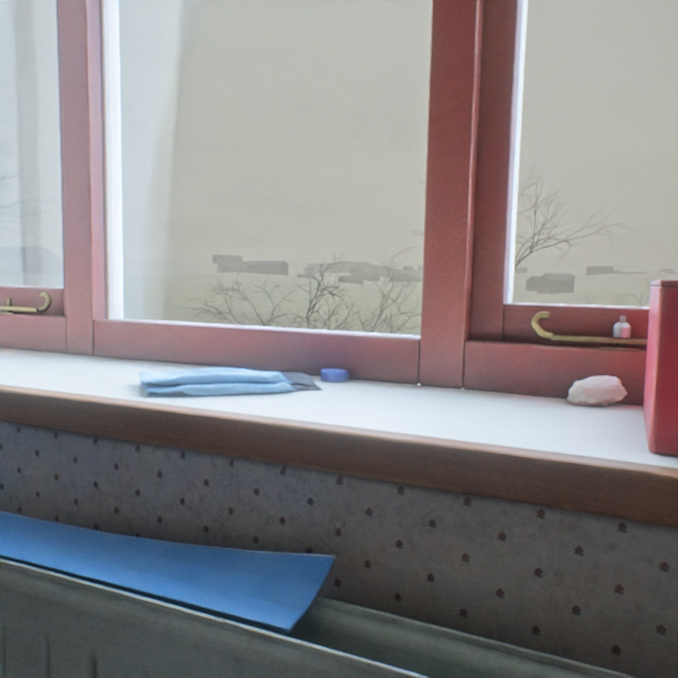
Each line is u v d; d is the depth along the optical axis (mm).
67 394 599
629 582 422
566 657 442
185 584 477
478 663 417
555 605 442
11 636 514
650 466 402
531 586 448
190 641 441
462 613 470
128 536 558
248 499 540
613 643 428
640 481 394
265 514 534
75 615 484
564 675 398
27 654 508
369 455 467
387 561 491
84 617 480
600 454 429
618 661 428
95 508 613
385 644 443
